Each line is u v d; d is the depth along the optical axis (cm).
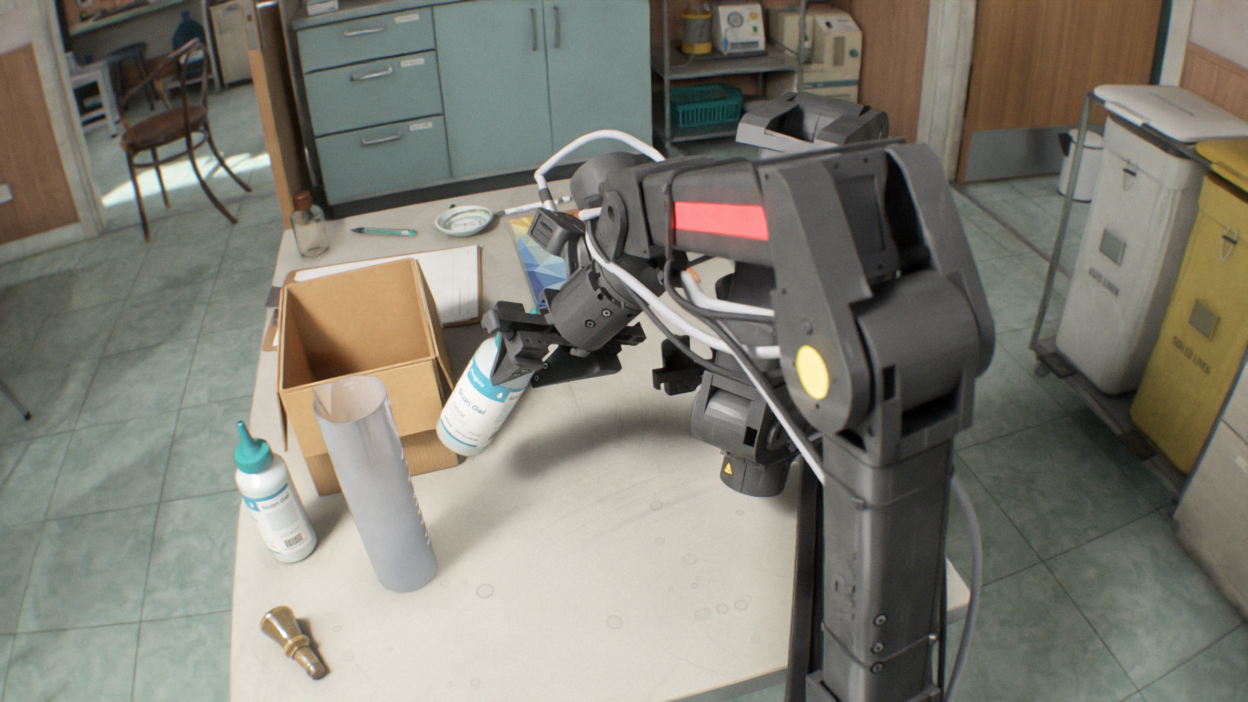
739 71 318.6
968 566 167.4
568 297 65.5
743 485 74.8
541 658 68.8
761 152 61.8
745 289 64.4
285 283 122.2
